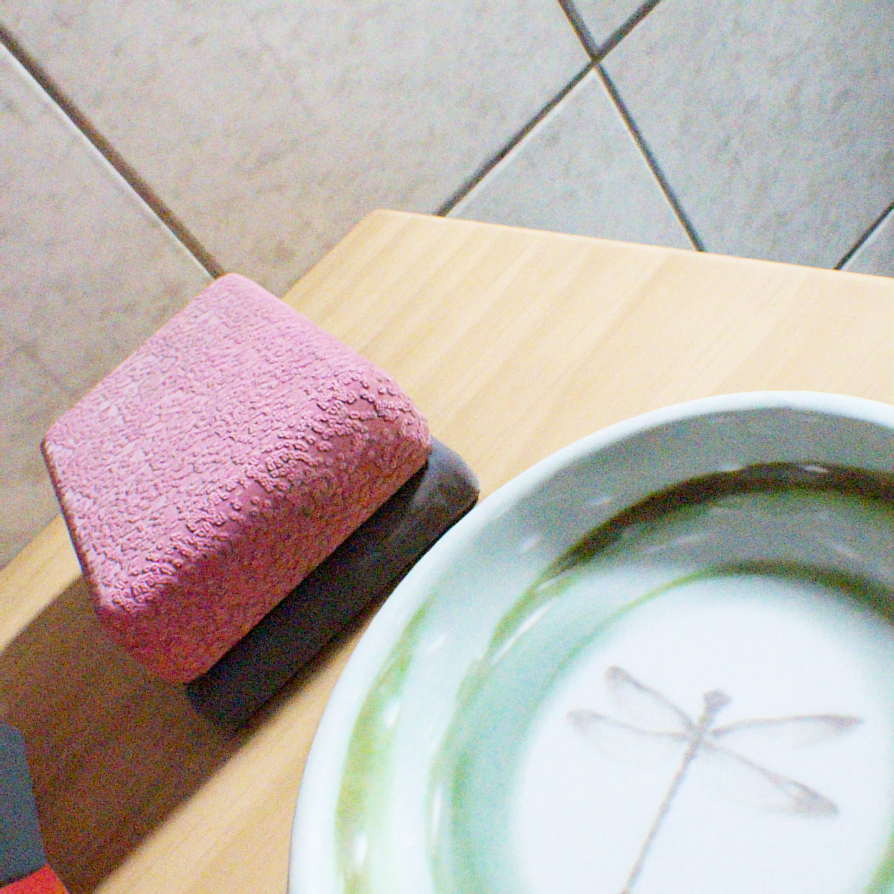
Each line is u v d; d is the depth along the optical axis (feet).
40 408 0.976
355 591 0.619
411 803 0.450
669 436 0.475
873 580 0.408
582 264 0.770
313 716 0.590
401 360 0.825
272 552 0.586
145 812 0.615
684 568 0.469
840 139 1.446
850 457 0.419
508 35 1.137
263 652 0.605
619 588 0.482
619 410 0.627
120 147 0.957
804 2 1.350
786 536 0.444
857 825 0.352
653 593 0.472
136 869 0.585
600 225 1.265
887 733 0.368
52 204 0.938
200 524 0.573
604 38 1.203
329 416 0.581
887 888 0.331
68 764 0.695
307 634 0.613
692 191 1.329
